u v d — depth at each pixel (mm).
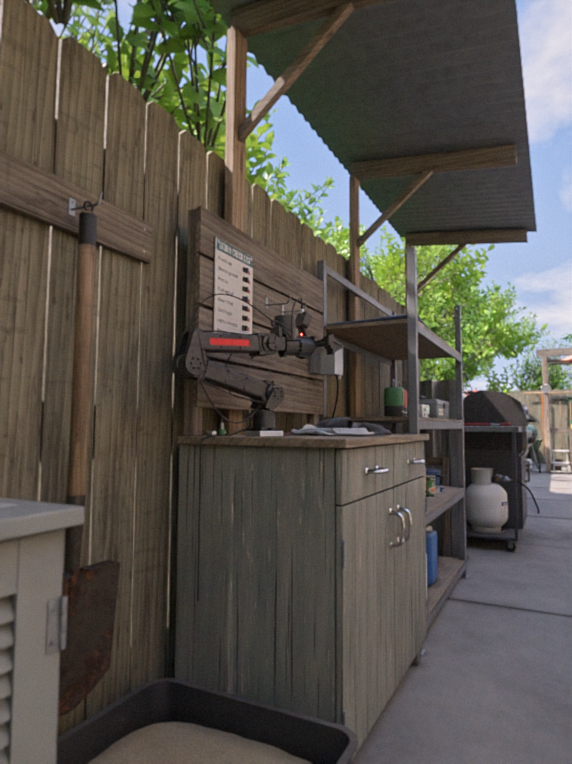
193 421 1446
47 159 1166
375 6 1757
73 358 1130
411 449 1828
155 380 1462
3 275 1063
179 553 1423
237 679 1313
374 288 3323
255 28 1789
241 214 1785
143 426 1413
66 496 1105
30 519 570
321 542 1239
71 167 1225
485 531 3826
